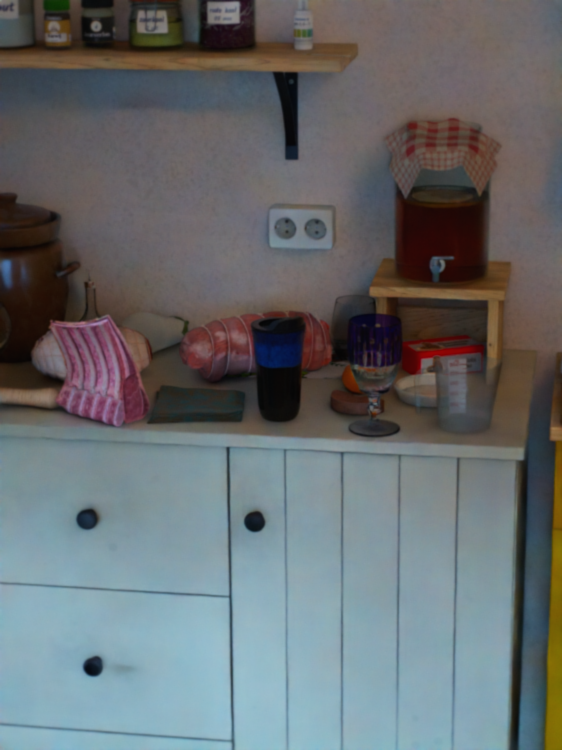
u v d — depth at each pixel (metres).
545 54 3.280
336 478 2.989
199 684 3.134
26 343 3.361
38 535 3.104
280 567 3.049
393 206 3.402
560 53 3.276
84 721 3.190
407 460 2.961
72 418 3.068
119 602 3.115
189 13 3.362
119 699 3.167
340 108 3.367
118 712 3.174
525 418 3.048
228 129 3.411
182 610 3.100
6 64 3.211
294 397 3.028
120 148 3.455
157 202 3.473
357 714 3.102
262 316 3.281
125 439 3.016
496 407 3.105
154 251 3.501
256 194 3.437
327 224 3.391
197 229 3.475
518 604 3.255
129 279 3.524
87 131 3.455
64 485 3.070
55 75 3.435
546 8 3.257
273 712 3.126
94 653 3.150
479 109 3.327
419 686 3.069
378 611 3.043
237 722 3.143
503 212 3.372
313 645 3.079
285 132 3.368
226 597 3.081
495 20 3.278
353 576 3.032
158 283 3.517
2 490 3.091
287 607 3.068
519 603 3.309
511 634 3.019
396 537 3.001
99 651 3.147
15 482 3.083
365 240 3.429
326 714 3.112
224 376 3.286
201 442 2.996
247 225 3.457
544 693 3.628
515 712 3.337
